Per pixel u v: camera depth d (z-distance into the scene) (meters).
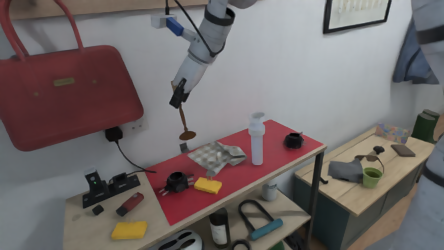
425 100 2.242
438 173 0.331
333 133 1.484
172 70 0.739
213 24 0.495
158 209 0.616
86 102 0.521
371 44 1.325
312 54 1.079
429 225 0.366
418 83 1.814
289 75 1.048
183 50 0.734
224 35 0.519
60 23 0.546
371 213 1.310
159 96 0.749
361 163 1.352
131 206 0.615
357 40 1.234
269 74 0.978
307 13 0.963
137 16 0.627
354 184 1.203
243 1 0.474
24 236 0.686
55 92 0.488
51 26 0.539
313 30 1.021
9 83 0.450
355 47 1.249
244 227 0.976
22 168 0.617
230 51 0.830
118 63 0.549
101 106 0.541
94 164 0.718
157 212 0.607
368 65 1.397
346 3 1.064
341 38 1.152
